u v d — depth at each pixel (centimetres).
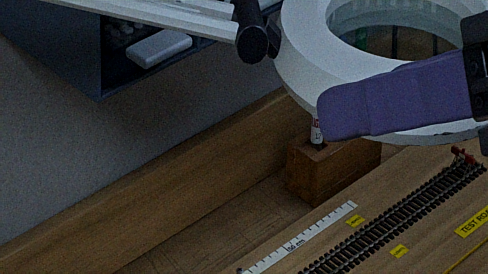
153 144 131.7
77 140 123.8
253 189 142.3
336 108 54.9
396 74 51.1
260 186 142.7
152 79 128.9
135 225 130.5
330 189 140.9
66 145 123.0
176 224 135.0
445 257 131.0
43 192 122.6
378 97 52.3
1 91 115.4
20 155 119.1
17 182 119.8
